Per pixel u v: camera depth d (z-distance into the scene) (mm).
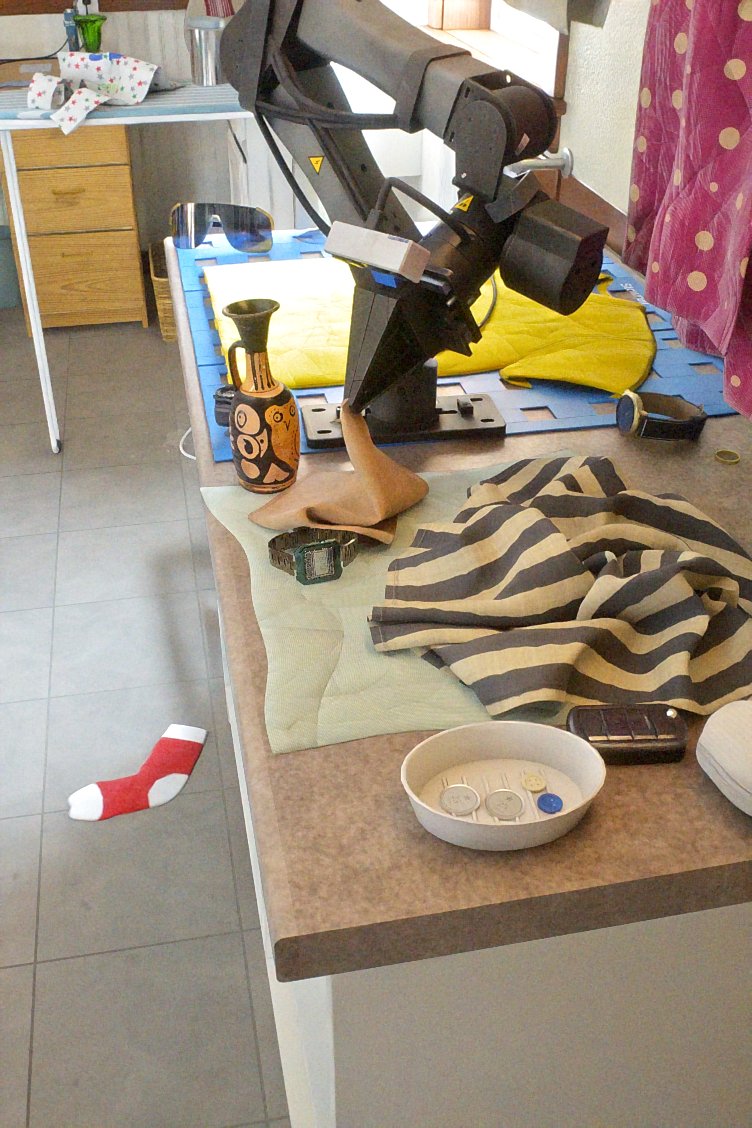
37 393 3260
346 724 718
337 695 742
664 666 738
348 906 598
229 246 1531
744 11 734
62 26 3643
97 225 3454
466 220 883
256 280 1387
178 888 1738
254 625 809
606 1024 695
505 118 821
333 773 682
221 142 3947
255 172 2926
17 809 1877
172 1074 1475
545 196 885
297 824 647
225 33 958
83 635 2283
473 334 882
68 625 2312
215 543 902
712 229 817
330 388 1142
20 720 2065
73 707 2096
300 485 973
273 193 2967
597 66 1529
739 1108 793
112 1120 1421
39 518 2669
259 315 884
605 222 1555
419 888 608
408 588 843
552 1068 711
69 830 1838
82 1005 1562
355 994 626
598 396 1127
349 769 685
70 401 3214
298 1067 1388
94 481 2820
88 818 1856
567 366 1165
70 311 3605
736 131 776
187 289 1388
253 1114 1429
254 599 834
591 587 778
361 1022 642
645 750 681
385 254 823
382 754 696
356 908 597
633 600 766
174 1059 1494
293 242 1545
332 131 955
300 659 774
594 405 1117
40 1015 1548
